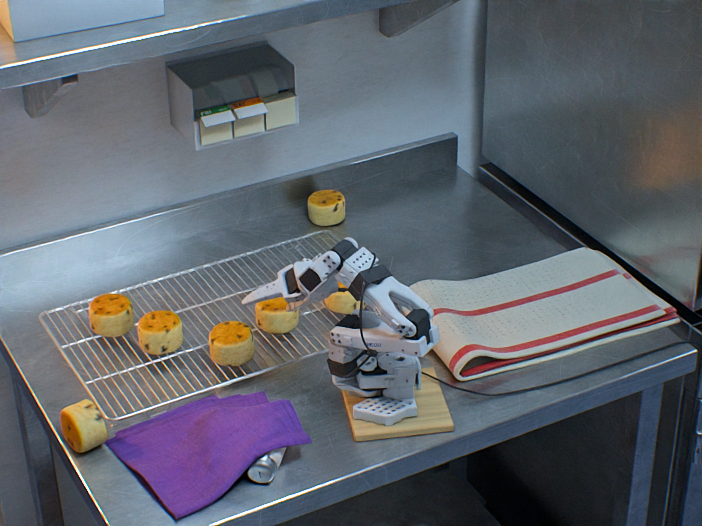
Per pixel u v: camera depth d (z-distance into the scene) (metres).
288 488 1.846
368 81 2.449
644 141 2.129
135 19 1.959
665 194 2.117
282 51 2.338
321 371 2.063
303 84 2.388
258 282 2.271
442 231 2.398
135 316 2.193
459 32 2.493
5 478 2.479
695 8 1.945
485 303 2.171
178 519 1.799
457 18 2.477
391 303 1.841
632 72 2.110
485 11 2.499
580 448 2.539
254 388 2.031
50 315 2.199
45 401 2.012
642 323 2.136
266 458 1.840
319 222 2.414
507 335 2.096
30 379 2.058
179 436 1.929
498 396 2.006
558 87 2.296
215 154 2.370
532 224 2.413
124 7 1.944
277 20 2.001
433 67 2.502
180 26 1.941
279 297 2.119
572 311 2.150
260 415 1.886
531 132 2.405
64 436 1.945
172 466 1.879
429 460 1.925
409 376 1.937
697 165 2.032
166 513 1.809
